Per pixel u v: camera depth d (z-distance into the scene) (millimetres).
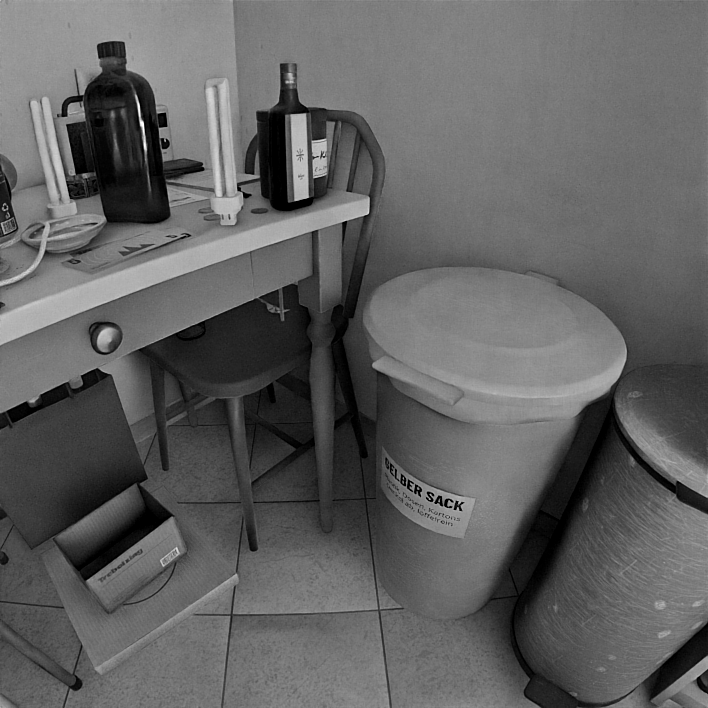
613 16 531
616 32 539
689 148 546
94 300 393
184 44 938
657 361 705
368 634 834
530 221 762
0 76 694
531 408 505
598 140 628
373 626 848
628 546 504
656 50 517
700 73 493
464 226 854
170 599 842
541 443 555
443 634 831
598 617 573
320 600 896
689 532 434
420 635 831
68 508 999
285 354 844
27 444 866
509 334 557
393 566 825
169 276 445
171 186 721
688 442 444
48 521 962
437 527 675
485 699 720
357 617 865
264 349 858
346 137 943
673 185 583
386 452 692
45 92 769
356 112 898
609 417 557
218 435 1315
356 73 855
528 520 687
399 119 842
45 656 639
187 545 952
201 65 993
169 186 722
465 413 514
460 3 662
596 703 674
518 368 508
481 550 693
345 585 926
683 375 544
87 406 952
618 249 679
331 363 779
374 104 862
